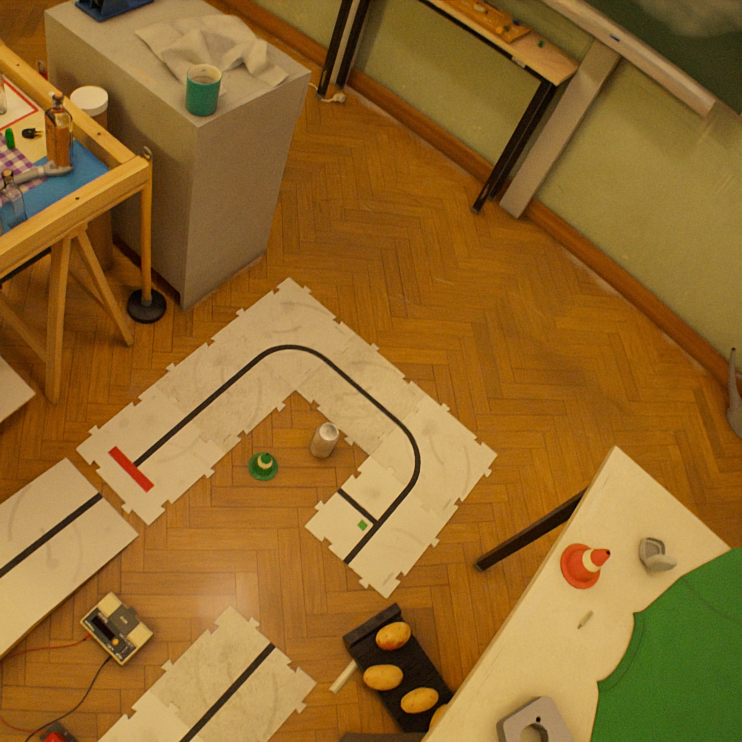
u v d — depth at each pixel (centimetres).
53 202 128.0
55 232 123.5
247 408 190.5
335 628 164.9
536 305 243.7
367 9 248.6
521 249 257.6
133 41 152.2
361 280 227.1
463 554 185.0
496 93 243.4
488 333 230.1
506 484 200.7
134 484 169.8
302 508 179.9
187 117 141.8
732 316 233.2
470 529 189.7
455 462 199.5
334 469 188.5
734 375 231.9
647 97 205.6
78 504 161.7
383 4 248.3
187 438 180.8
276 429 190.1
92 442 172.3
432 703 152.3
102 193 127.9
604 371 236.2
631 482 124.7
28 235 117.5
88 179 133.5
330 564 173.6
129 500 167.2
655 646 106.8
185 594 159.2
